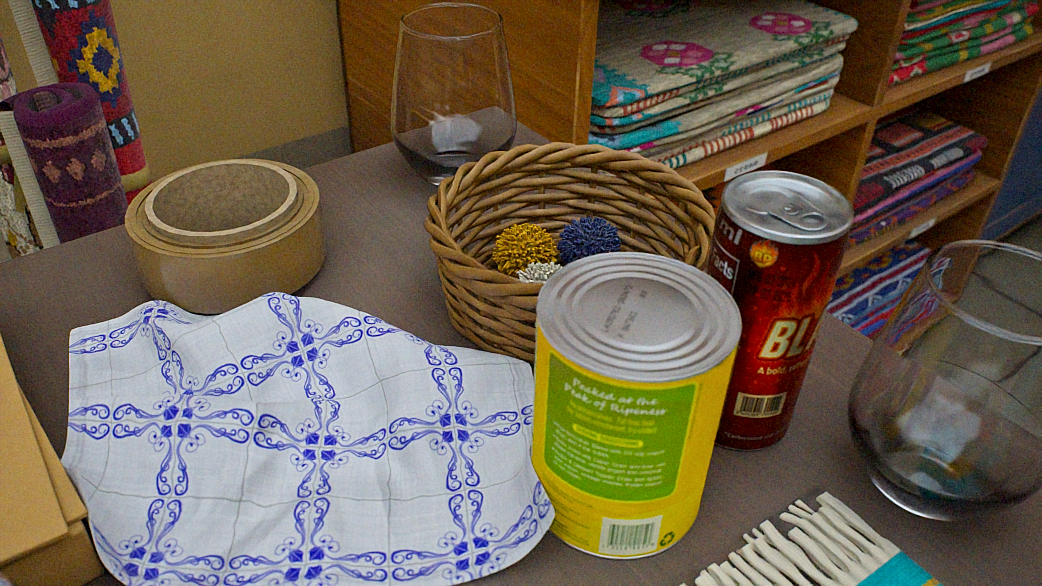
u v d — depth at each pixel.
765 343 0.355
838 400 0.426
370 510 0.362
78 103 0.659
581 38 0.721
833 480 0.384
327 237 0.534
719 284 0.330
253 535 0.351
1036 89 1.389
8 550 0.303
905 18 1.022
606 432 0.306
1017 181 1.710
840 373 0.442
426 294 0.489
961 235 1.593
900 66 1.128
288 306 0.429
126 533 0.352
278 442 0.382
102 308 0.473
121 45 0.953
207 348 0.414
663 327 0.310
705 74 0.873
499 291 0.399
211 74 1.035
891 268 1.557
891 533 0.361
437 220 0.442
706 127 0.914
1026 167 1.702
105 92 0.738
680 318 0.314
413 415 0.392
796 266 0.330
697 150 0.947
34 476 0.331
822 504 0.373
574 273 0.336
